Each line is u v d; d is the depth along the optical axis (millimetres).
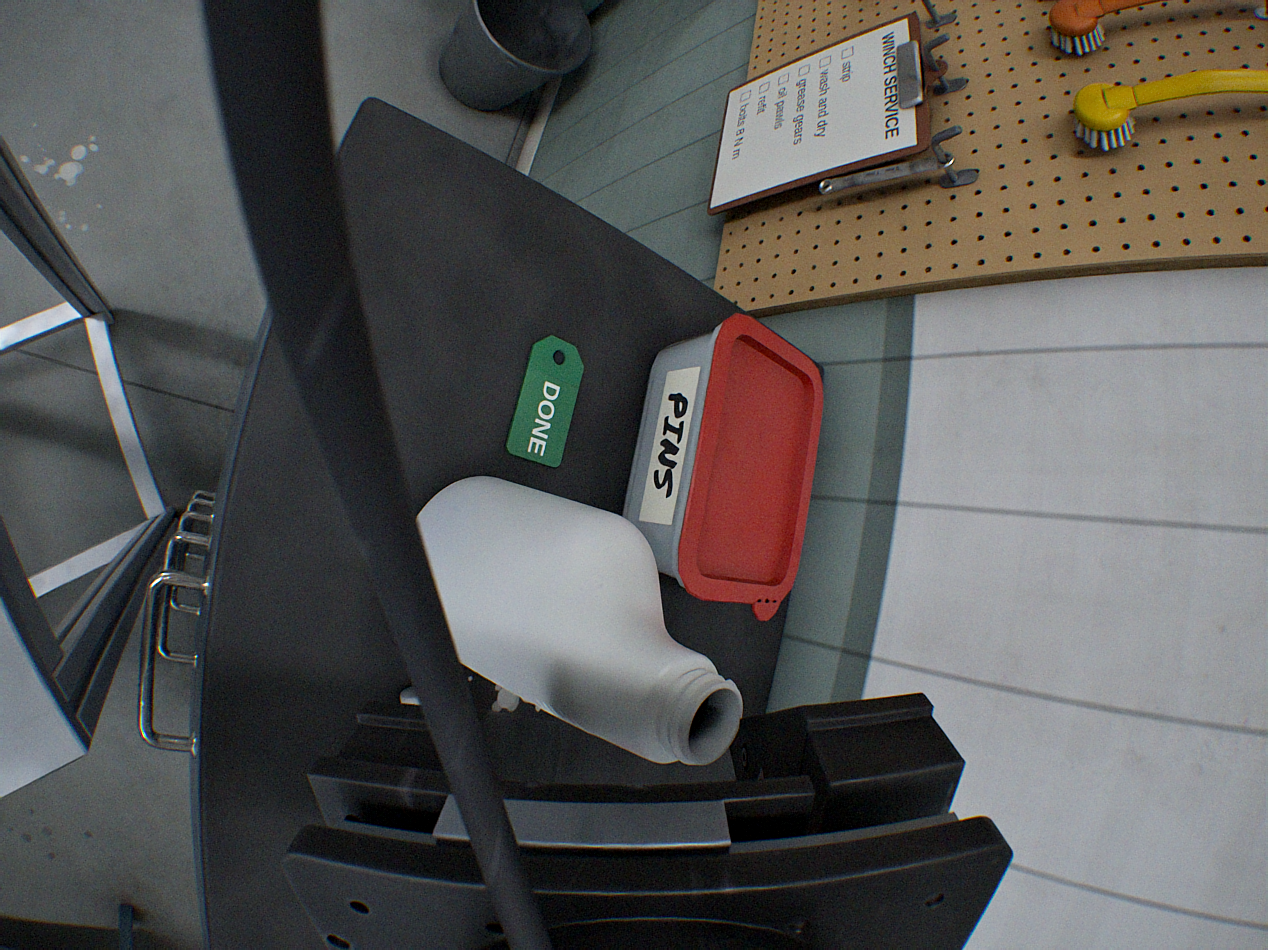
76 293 561
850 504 496
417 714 93
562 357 337
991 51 423
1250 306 253
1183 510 283
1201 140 267
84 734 182
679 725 144
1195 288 289
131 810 761
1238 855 185
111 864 704
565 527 209
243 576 222
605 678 159
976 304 436
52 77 581
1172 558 283
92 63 633
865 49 511
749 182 609
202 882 205
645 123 923
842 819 79
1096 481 337
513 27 1193
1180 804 231
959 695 380
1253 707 212
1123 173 322
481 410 303
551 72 1067
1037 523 367
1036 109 385
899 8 519
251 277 950
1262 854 171
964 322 443
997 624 373
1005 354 410
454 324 290
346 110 1034
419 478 281
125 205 753
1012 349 406
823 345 554
